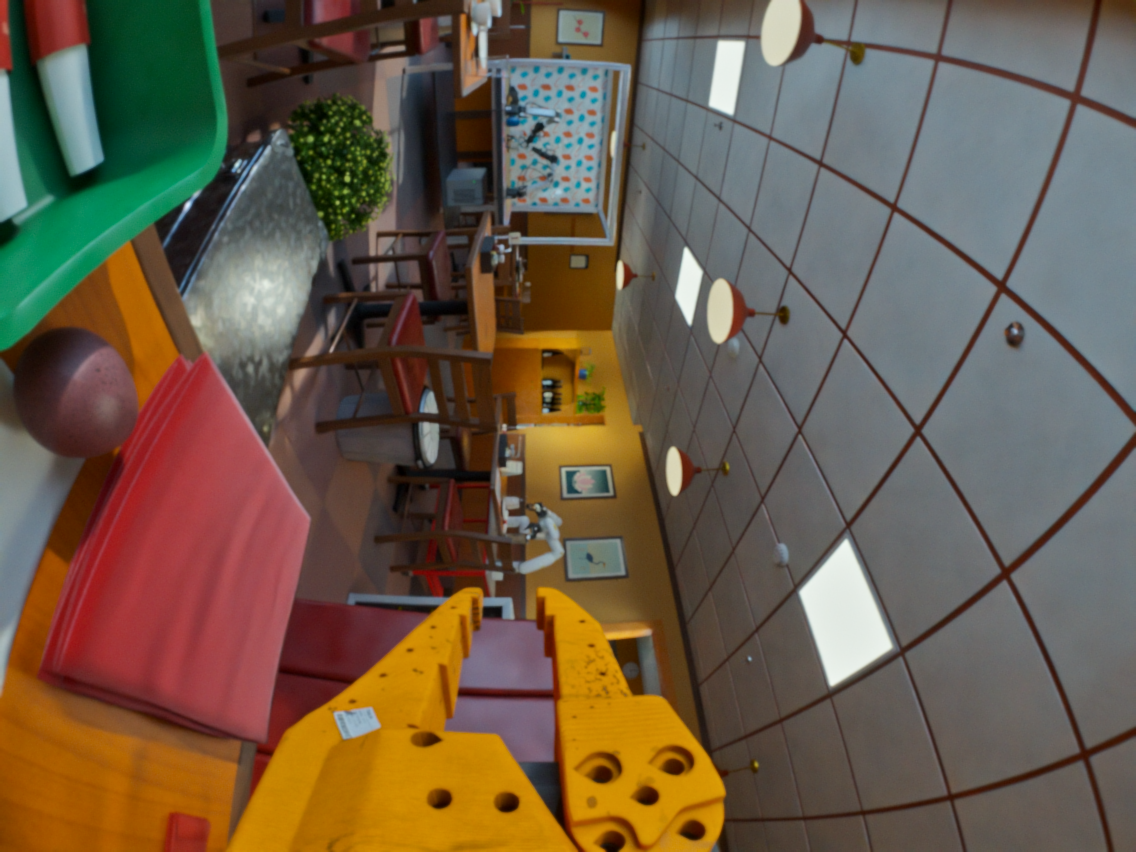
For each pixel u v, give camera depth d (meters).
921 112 1.182
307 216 1.047
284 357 0.984
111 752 0.122
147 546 0.171
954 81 0.988
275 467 0.324
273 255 0.899
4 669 0.073
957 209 1.120
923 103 1.158
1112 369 0.634
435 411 2.251
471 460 5.414
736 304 2.166
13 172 0.076
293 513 0.348
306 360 1.538
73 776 0.089
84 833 0.077
